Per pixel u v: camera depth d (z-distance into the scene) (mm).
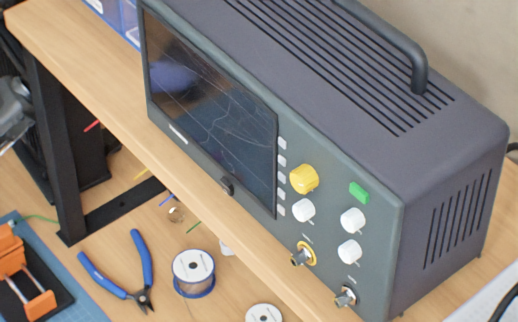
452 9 932
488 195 772
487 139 727
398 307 781
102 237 1314
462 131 730
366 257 747
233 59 785
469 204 762
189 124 879
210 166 887
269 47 791
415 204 698
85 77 993
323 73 771
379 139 725
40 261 1272
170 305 1244
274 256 848
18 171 1391
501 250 850
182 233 1318
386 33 749
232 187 868
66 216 1269
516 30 879
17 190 1368
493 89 939
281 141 762
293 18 817
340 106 747
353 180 711
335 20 812
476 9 907
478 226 795
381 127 733
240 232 865
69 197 1252
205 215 887
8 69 1311
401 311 790
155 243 1308
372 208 708
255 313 1222
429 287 799
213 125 843
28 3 1070
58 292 1241
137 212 1342
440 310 811
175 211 1336
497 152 738
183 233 1318
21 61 1251
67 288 1258
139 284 1265
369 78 767
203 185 900
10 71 1298
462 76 966
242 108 789
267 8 822
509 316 805
